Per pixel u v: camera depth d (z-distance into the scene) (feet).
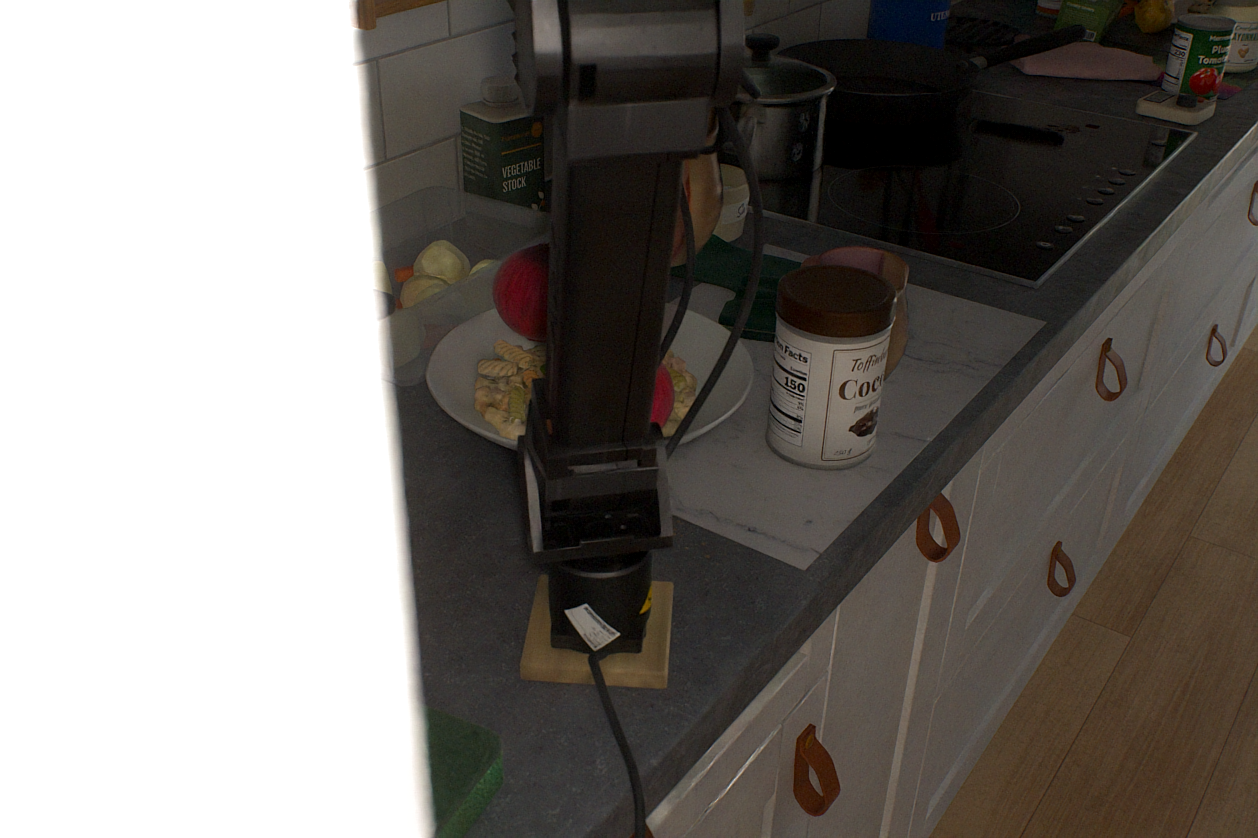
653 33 1.569
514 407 2.944
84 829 0.285
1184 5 7.379
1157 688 6.613
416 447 3.030
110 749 0.284
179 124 0.247
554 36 1.550
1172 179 4.769
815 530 2.751
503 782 2.115
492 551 2.674
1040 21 6.992
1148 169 4.805
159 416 0.265
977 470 3.846
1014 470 4.392
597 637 2.307
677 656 2.395
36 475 0.245
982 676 5.105
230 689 0.310
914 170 4.756
